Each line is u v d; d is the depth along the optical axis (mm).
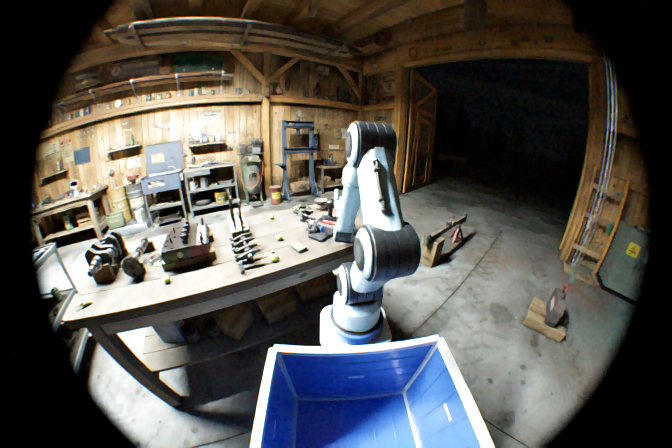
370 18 2325
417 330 1249
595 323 746
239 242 749
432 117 5160
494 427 471
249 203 3782
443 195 4958
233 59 2898
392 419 557
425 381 539
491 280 1701
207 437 446
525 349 875
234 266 681
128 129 2148
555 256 1955
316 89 4177
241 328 864
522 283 1571
